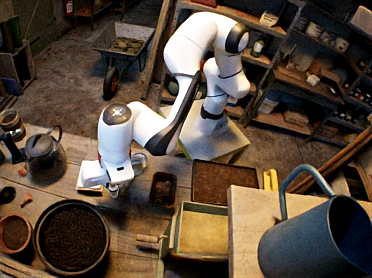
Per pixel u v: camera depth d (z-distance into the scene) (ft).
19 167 2.262
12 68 5.561
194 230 1.631
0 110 5.552
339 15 5.826
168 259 2.095
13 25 4.972
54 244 1.639
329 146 9.025
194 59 1.704
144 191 2.570
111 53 6.579
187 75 1.685
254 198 1.155
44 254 1.455
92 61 8.785
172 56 1.689
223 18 1.883
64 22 9.524
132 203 2.425
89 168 1.821
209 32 1.699
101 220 1.814
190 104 1.801
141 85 8.392
